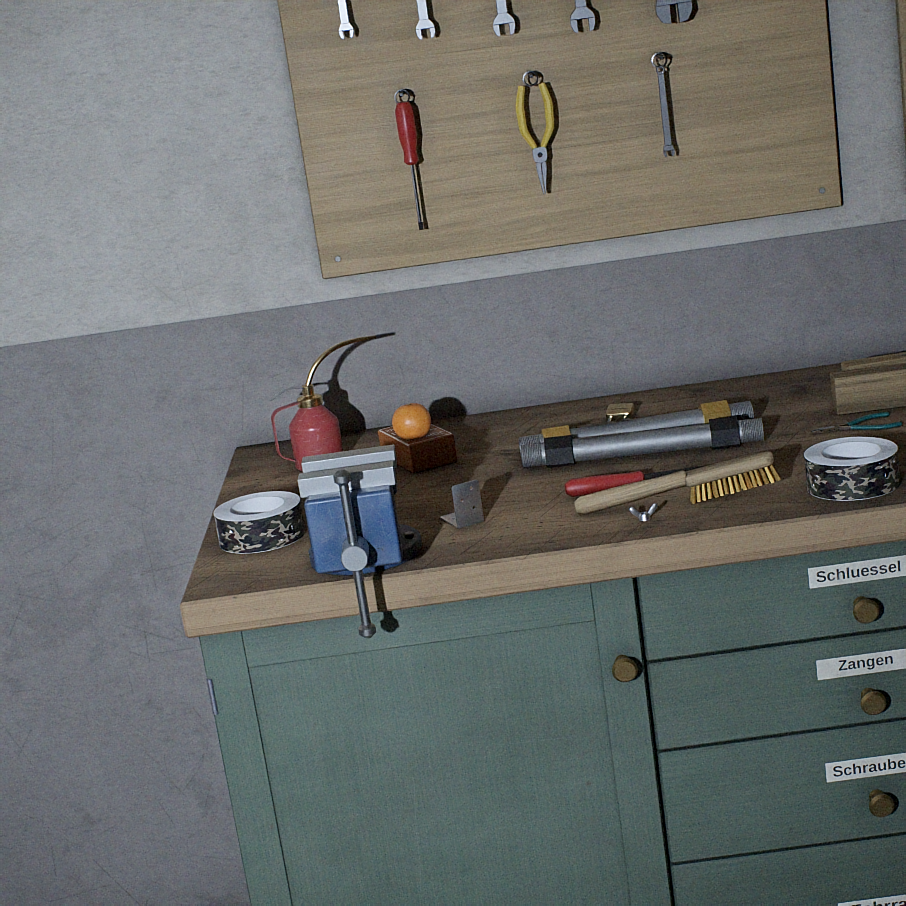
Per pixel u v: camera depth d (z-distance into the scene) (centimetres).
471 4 280.7
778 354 299.2
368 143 286.5
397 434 274.5
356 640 236.9
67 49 283.5
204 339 296.9
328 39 281.8
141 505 304.8
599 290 295.7
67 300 294.9
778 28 282.5
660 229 291.2
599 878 247.8
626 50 283.0
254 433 301.6
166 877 324.8
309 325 296.5
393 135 286.2
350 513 221.0
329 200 288.9
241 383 299.1
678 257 294.3
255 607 233.0
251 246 292.9
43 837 322.2
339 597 232.8
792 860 247.5
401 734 241.2
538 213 290.1
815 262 294.9
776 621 237.5
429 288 295.1
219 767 318.8
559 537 236.7
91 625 310.8
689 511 239.4
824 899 249.3
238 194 290.4
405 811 244.4
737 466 239.8
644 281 295.4
